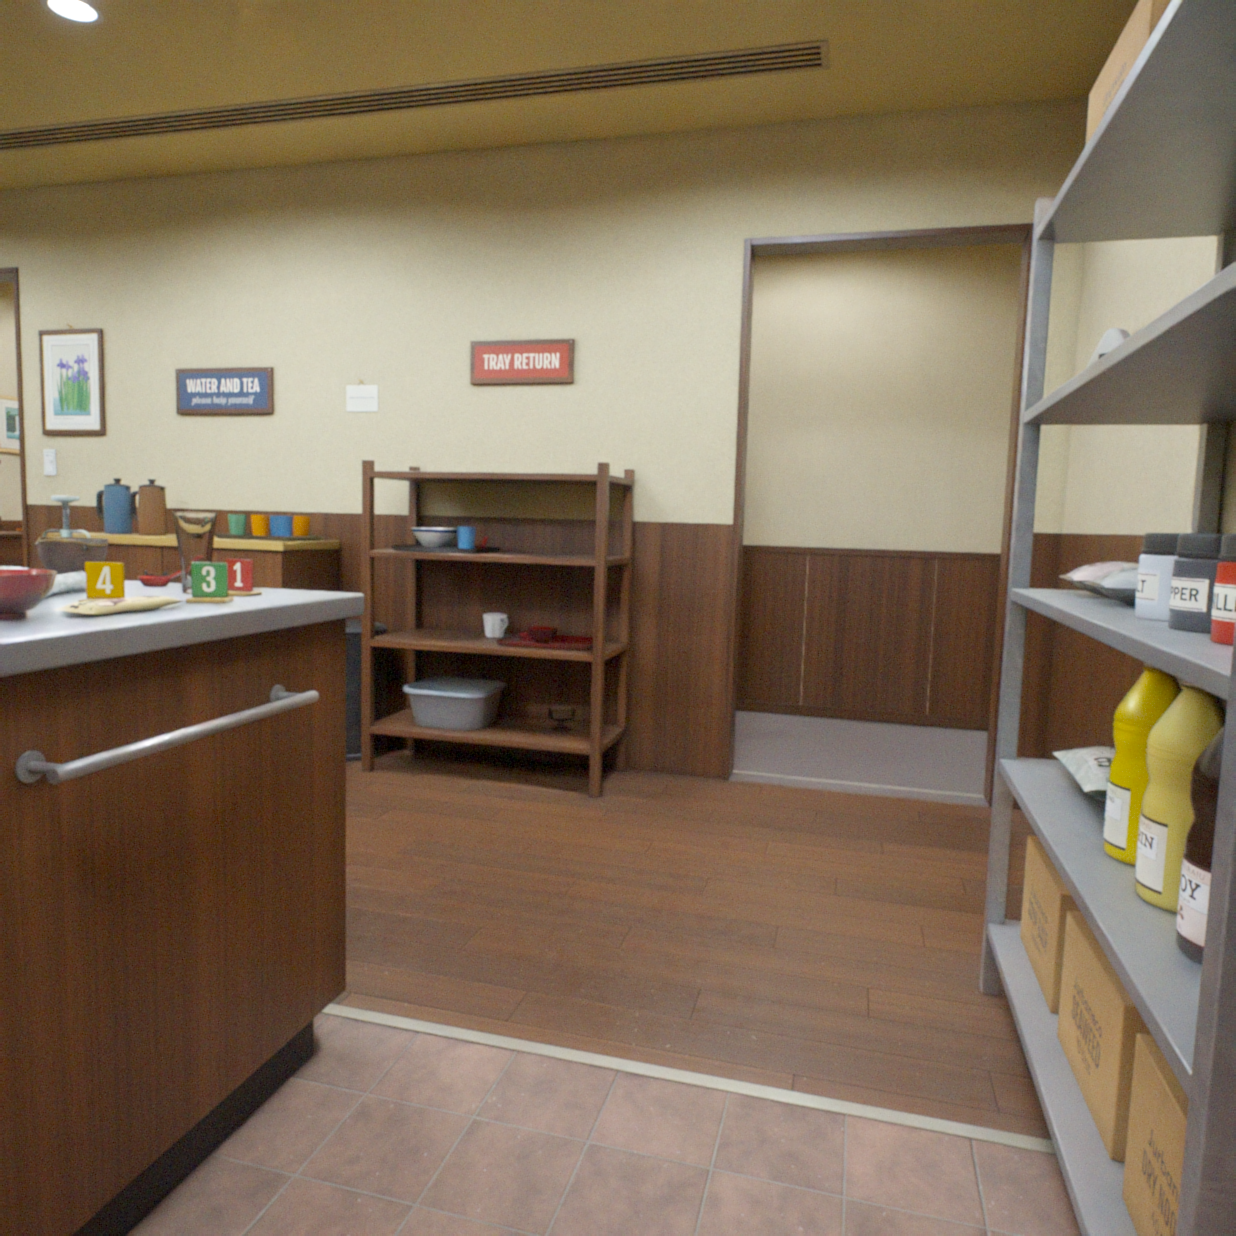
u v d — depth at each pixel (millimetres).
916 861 2671
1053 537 3094
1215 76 1120
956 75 2838
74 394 4108
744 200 3266
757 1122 1481
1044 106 2985
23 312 4158
